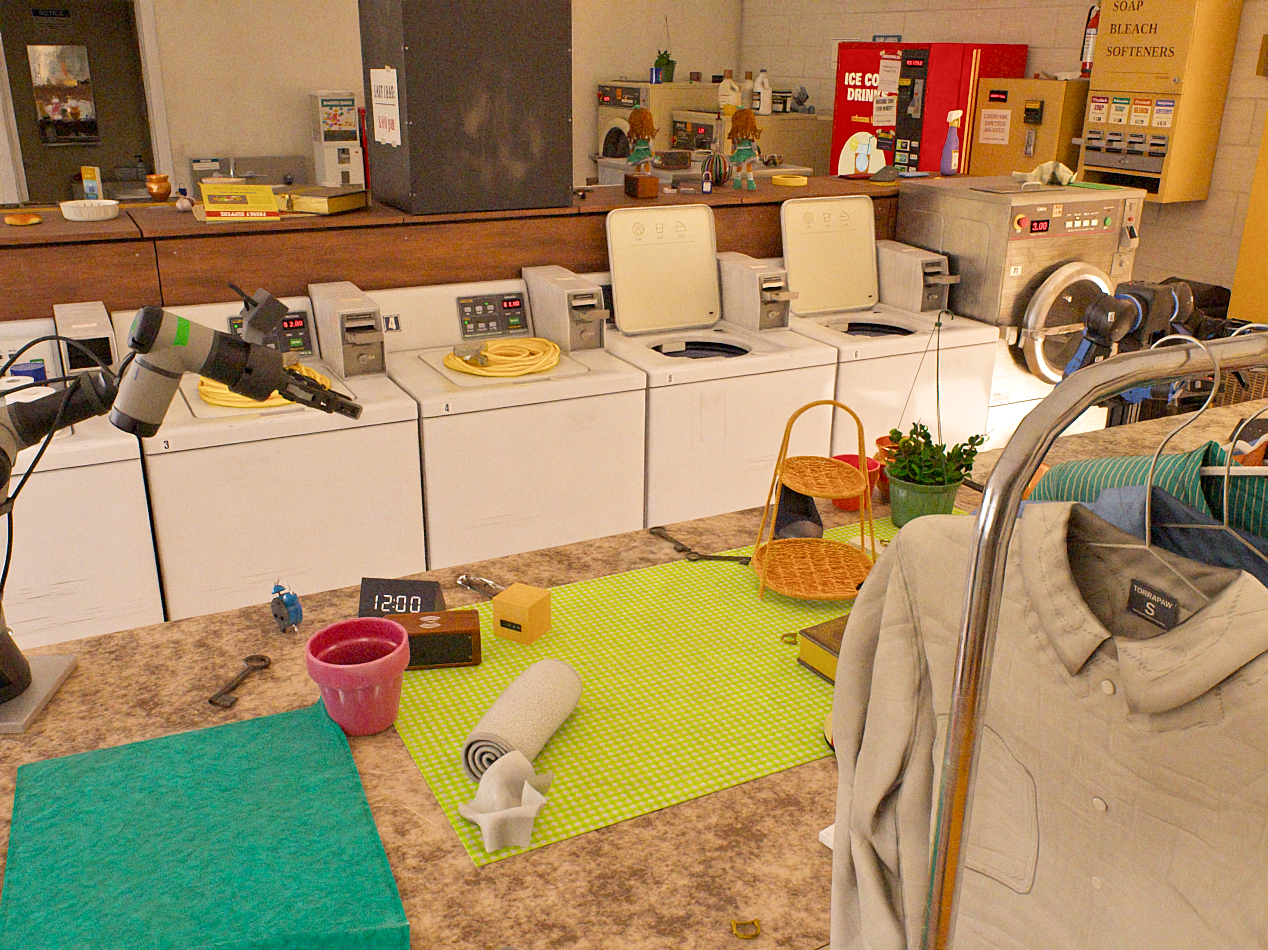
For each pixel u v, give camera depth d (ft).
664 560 7.076
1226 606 2.221
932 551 2.933
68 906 4.160
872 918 3.393
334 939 3.944
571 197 12.297
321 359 11.311
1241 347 2.290
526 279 12.275
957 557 2.866
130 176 28.635
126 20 28.029
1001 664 2.796
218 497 9.479
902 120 20.110
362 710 5.143
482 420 10.373
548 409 10.652
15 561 8.854
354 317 10.525
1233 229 17.375
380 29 11.583
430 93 11.265
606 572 6.903
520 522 10.898
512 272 12.366
